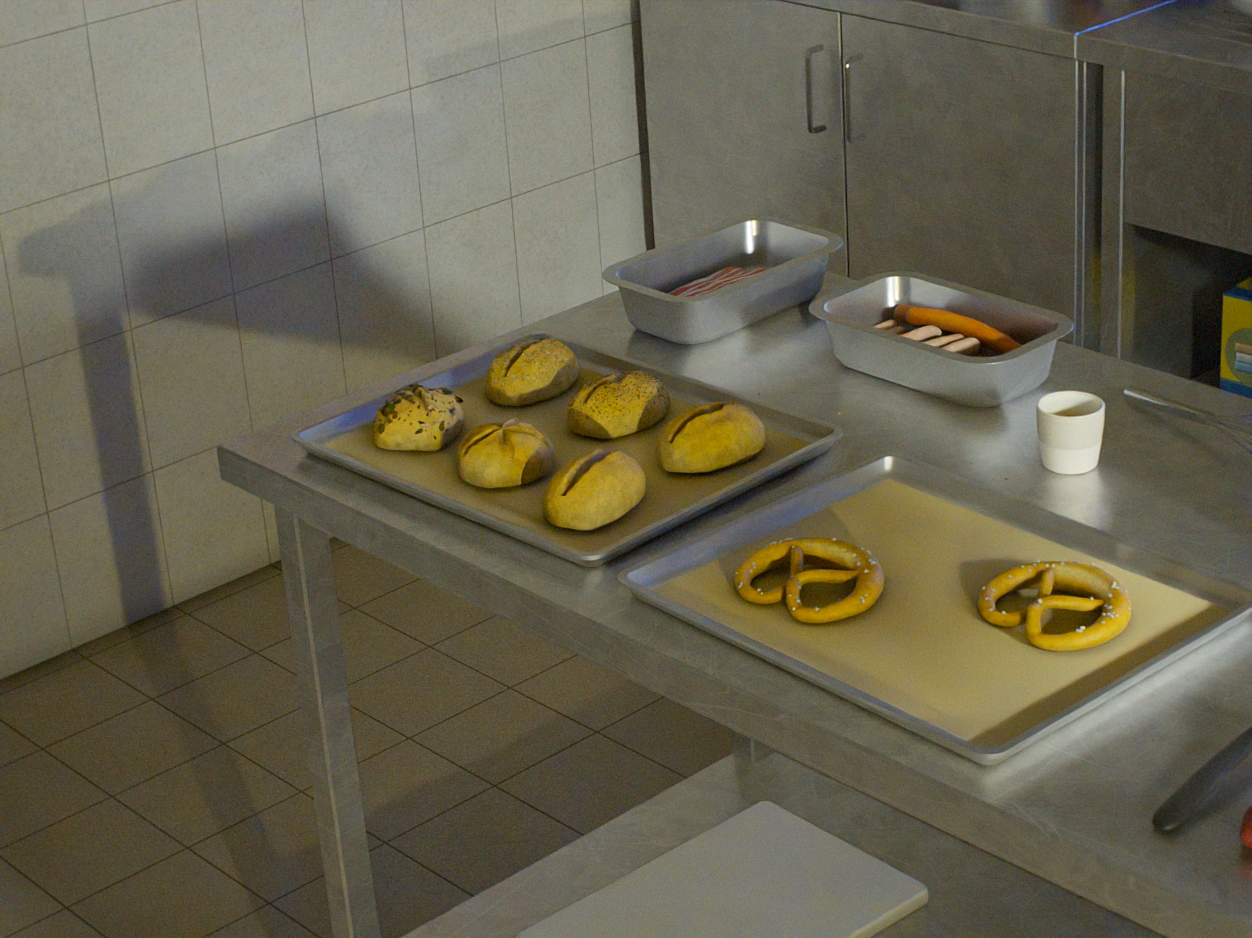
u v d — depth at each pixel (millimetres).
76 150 3809
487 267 4456
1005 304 2575
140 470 4052
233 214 4044
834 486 2319
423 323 4387
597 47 4497
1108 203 3858
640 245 4706
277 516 2561
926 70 4011
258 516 4247
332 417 2523
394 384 2645
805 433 2449
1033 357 2492
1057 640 2024
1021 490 2320
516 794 3573
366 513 2359
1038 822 1812
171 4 3856
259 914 3333
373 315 4304
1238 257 4233
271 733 3770
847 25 4108
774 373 2610
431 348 4416
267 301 4139
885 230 4199
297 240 4148
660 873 2913
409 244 4317
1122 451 2384
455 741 3718
